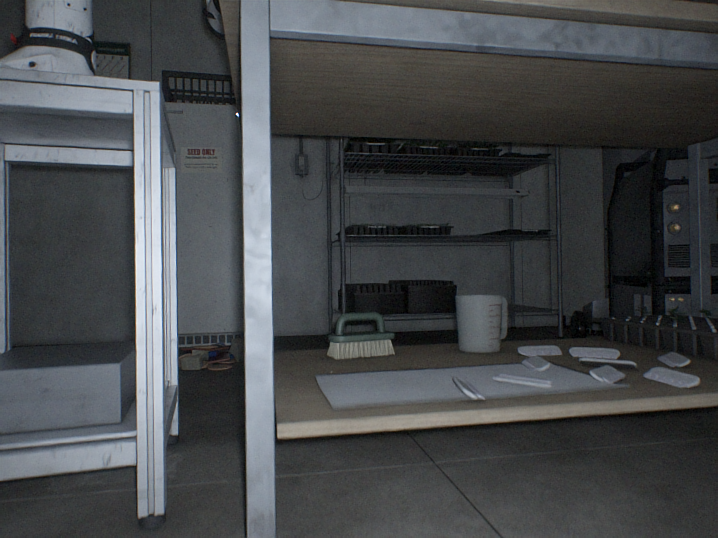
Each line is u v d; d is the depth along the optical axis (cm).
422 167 305.6
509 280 343.6
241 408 146.3
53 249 290.8
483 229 340.5
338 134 133.4
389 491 89.4
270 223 64.6
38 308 288.9
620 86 101.4
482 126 128.0
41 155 108.9
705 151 145.3
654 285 165.4
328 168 316.1
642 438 115.4
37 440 74.7
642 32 76.0
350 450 110.3
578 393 78.4
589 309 241.4
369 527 76.9
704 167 147.5
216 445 114.9
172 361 116.0
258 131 64.4
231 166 252.4
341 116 118.1
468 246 338.3
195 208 248.9
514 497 86.3
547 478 94.0
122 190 298.1
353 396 77.3
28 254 288.3
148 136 78.4
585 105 112.8
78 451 74.5
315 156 319.8
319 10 66.8
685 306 164.2
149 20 302.2
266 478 64.0
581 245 313.9
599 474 95.5
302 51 83.3
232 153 252.6
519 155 283.7
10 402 77.9
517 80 97.4
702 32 78.2
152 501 77.9
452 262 336.1
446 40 70.1
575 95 106.2
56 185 291.5
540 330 325.4
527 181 347.0
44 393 79.3
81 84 75.2
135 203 77.1
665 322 125.8
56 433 77.9
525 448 110.0
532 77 96.0
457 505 83.7
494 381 86.7
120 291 297.2
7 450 73.7
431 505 83.8
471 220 339.0
